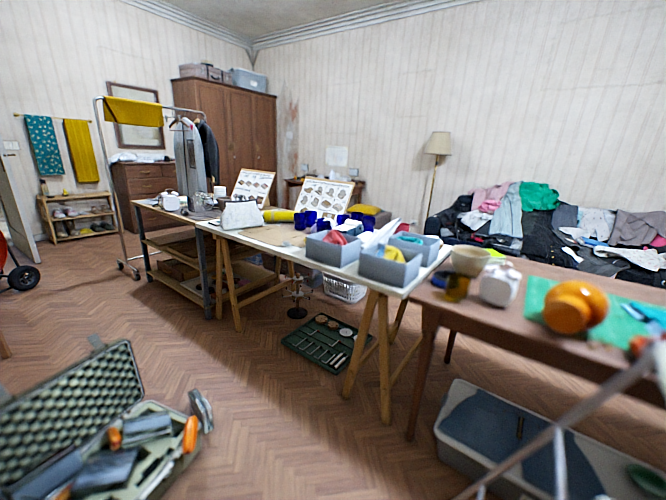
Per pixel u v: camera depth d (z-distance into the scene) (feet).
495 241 8.870
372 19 12.294
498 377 5.535
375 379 5.317
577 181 9.708
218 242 6.041
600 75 8.804
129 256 10.257
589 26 8.694
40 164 10.605
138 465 3.494
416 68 11.815
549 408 4.902
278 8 12.373
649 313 3.020
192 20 13.712
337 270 3.957
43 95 10.449
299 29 14.243
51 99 10.636
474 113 10.992
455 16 10.609
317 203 6.570
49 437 3.121
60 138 11.074
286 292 8.331
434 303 3.219
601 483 3.298
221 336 6.267
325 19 13.100
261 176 7.778
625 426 4.643
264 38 15.656
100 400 3.588
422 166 12.625
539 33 9.383
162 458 3.446
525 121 10.142
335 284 7.927
